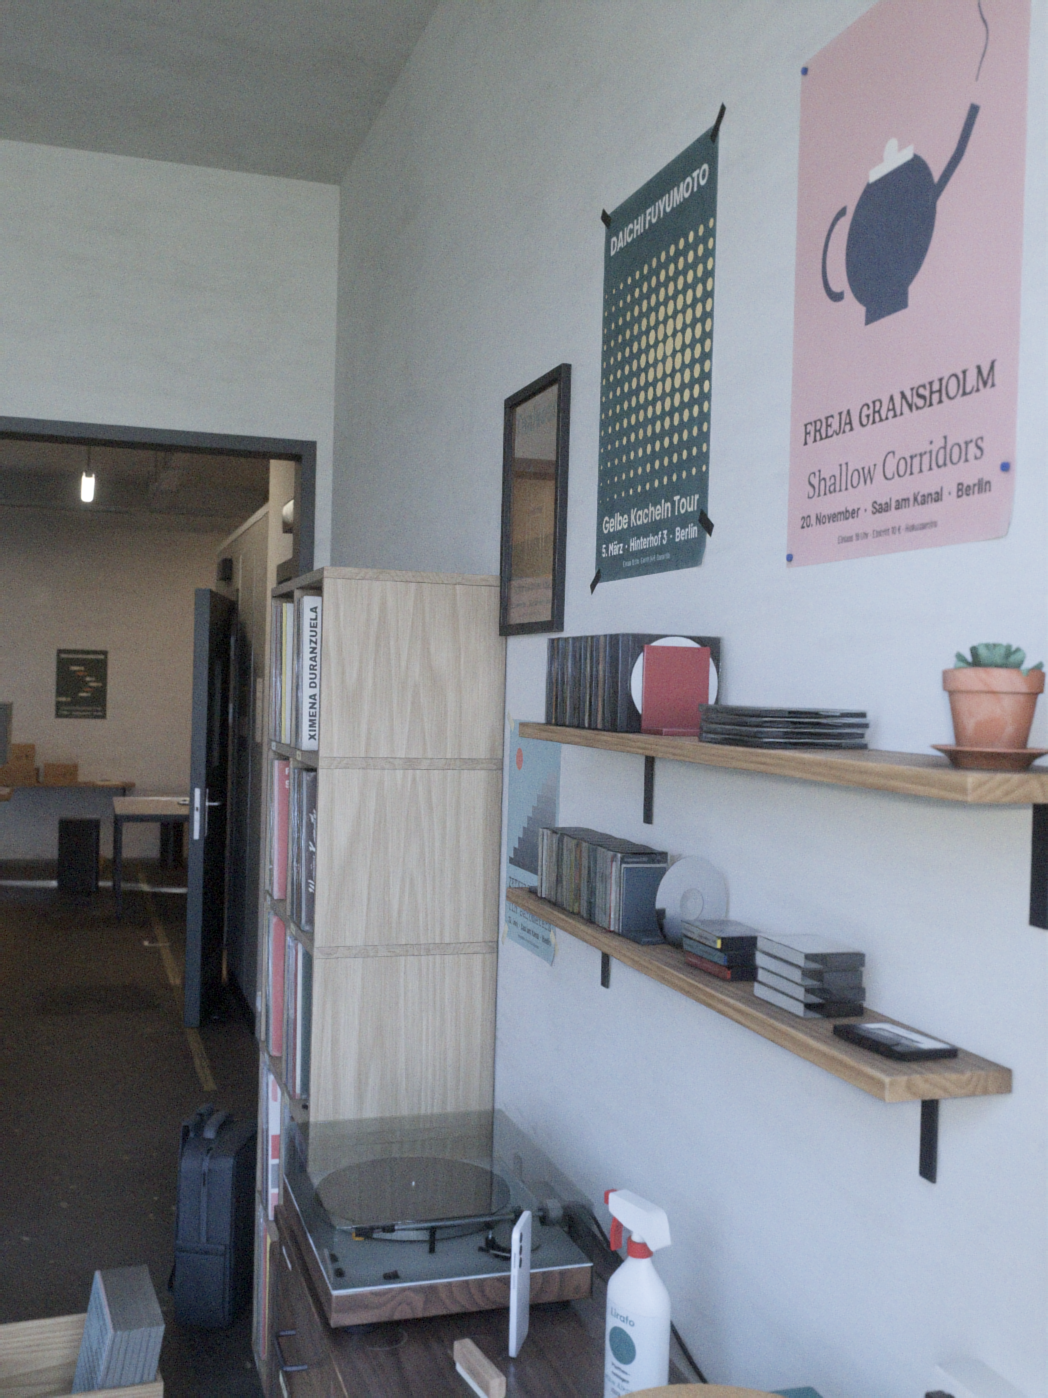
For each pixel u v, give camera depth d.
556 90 2.502
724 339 1.823
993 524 1.275
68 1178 4.538
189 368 4.492
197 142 4.287
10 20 3.516
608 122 2.248
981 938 1.280
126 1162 4.701
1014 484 1.248
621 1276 1.629
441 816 2.672
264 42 3.598
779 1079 1.636
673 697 1.731
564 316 2.432
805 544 1.605
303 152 4.344
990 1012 1.265
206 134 4.222
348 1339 1.803
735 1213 1.735
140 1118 5.170
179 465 8.935
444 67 3.298
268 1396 2.536
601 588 2.230
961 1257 1.298
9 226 4.317
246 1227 3.613
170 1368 3.315
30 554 11.699
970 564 1.309
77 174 4.375
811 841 1.578
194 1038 6.329
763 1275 1.662
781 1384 1.615
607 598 2.203
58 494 11.757
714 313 1.853
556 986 2.391
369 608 2.621
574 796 2.327
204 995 6.674
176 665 12.083
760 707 1.414
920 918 1.373
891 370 1.443
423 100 3.497
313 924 2.617
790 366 1.651
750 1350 1.689
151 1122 5.128
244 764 6.999
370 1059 2.639
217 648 6.834
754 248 1.747
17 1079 5.618
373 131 4.102
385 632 2.631
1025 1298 1.210
